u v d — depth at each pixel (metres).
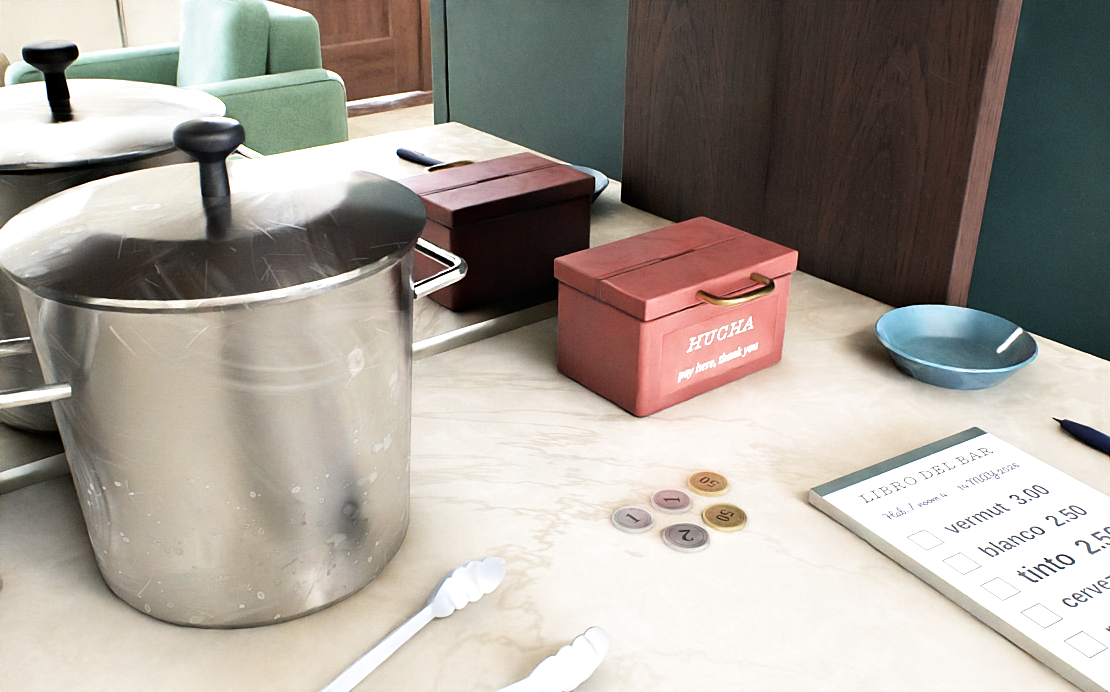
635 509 0.637
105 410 0.489
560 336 0.777
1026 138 0.896
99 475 0.514
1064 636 0.532
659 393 0.733
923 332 0.838
